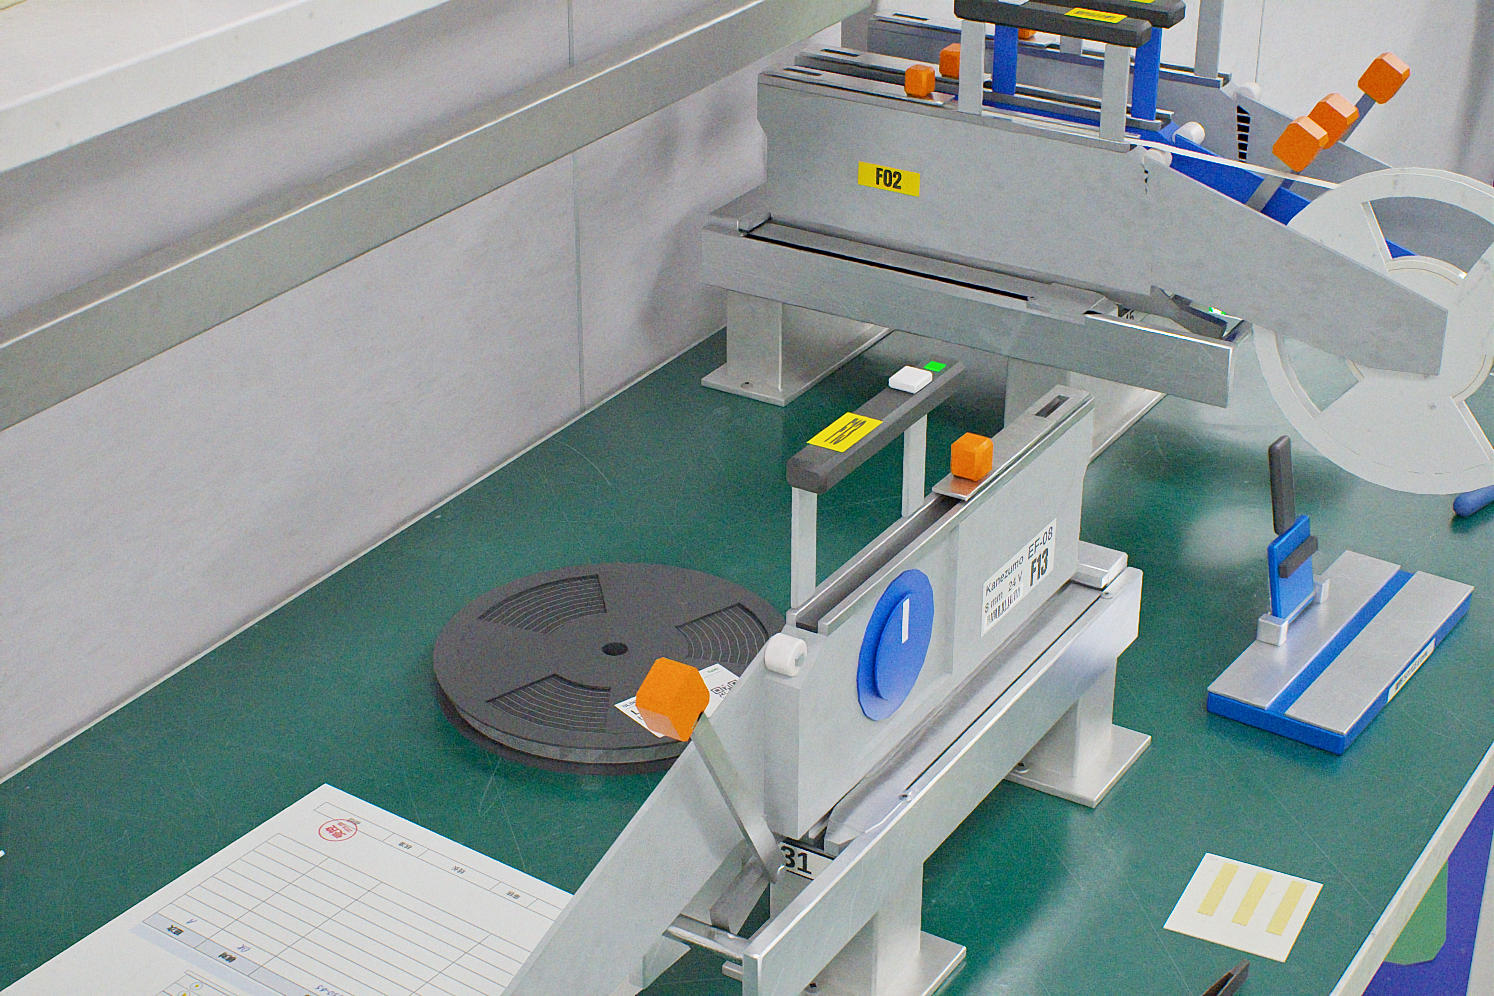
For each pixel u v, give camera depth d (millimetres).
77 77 721
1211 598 1302
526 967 818
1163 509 1392
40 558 1167
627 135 1510
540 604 1268
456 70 1349
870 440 910
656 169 1548
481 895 1070
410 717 1198
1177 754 1170
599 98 1390
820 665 917
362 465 1363
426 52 1323
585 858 1095
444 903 1065
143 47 746
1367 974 1049
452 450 1433
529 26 1397
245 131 1217
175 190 1185
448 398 1417
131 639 1235
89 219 1141
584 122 1383
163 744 1176
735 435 1476
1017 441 1044
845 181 1451
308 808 1129
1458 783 1148
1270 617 1232
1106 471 1434
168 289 1128
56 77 720
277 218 1182
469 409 1437
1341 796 1139
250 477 1284
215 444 1254
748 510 1390
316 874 1084
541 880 1080
